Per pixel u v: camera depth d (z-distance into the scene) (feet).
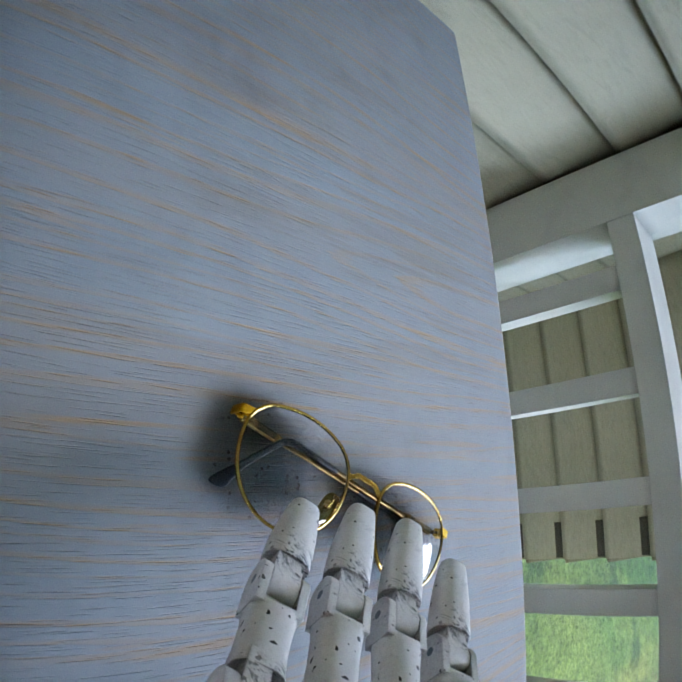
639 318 1.975
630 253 2.041
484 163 2.307
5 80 0.529
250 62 0.827
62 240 0.552
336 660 0.388
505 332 4.960
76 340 0.542
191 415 0.621
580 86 1.775
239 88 0.796
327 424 0.770
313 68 0.942
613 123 1.969
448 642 0.478
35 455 0.484
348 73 1.019
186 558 0.572
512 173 2.390
